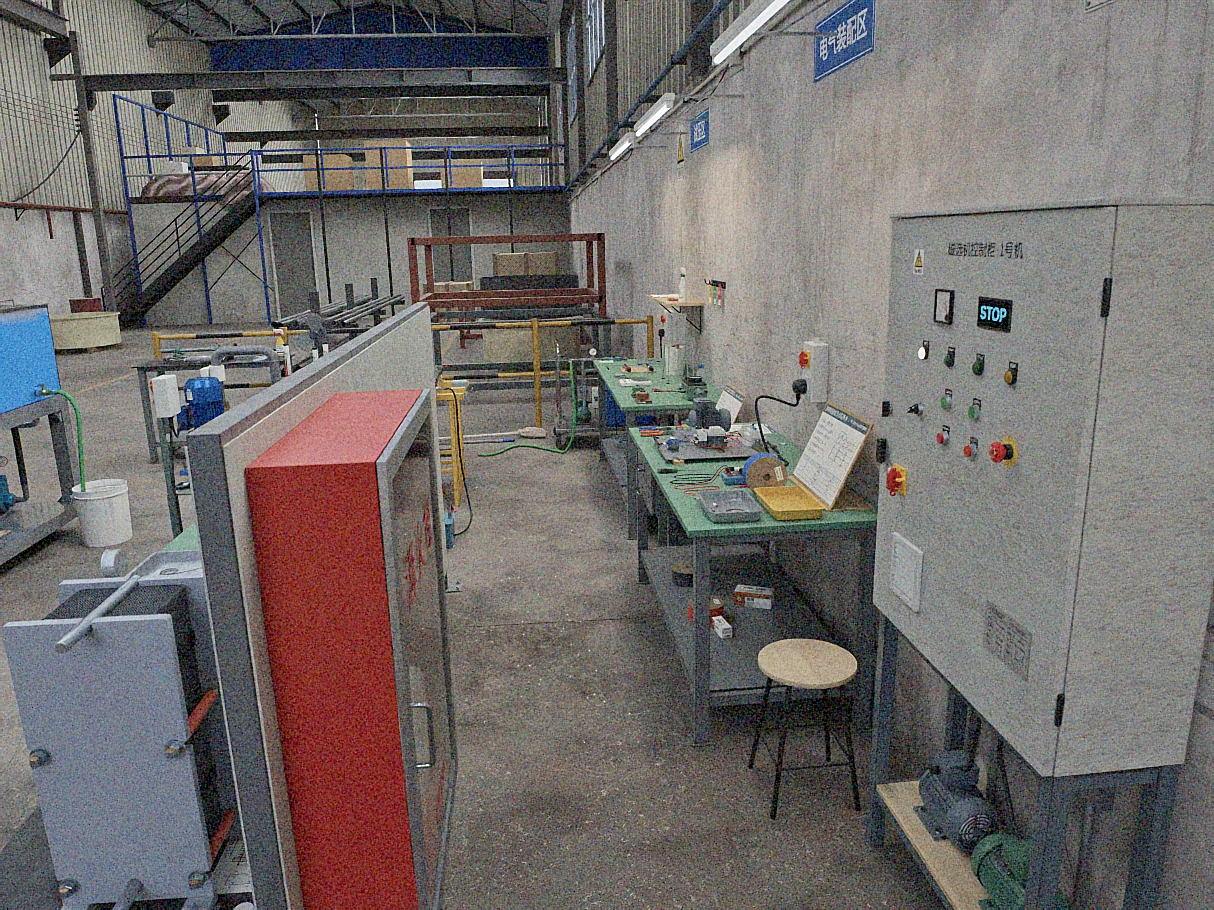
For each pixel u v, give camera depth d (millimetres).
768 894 2301
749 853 2461
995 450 1603
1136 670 1513
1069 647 1489
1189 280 1352
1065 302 1424
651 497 3867
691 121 5871
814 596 3740
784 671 2577
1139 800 1719
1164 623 1496
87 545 5172
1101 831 1843
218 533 1291
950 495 1856
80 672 1478
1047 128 1929
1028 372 1542
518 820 2628
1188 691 1536
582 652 3709
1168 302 1357
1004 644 1659
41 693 1480
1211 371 1393
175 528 4290
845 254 3199
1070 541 1441
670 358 5943
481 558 4847
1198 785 1557
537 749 3000
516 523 5441
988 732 2313
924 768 2716
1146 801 1613
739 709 3227
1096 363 1371
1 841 2548
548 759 2940
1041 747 1547
